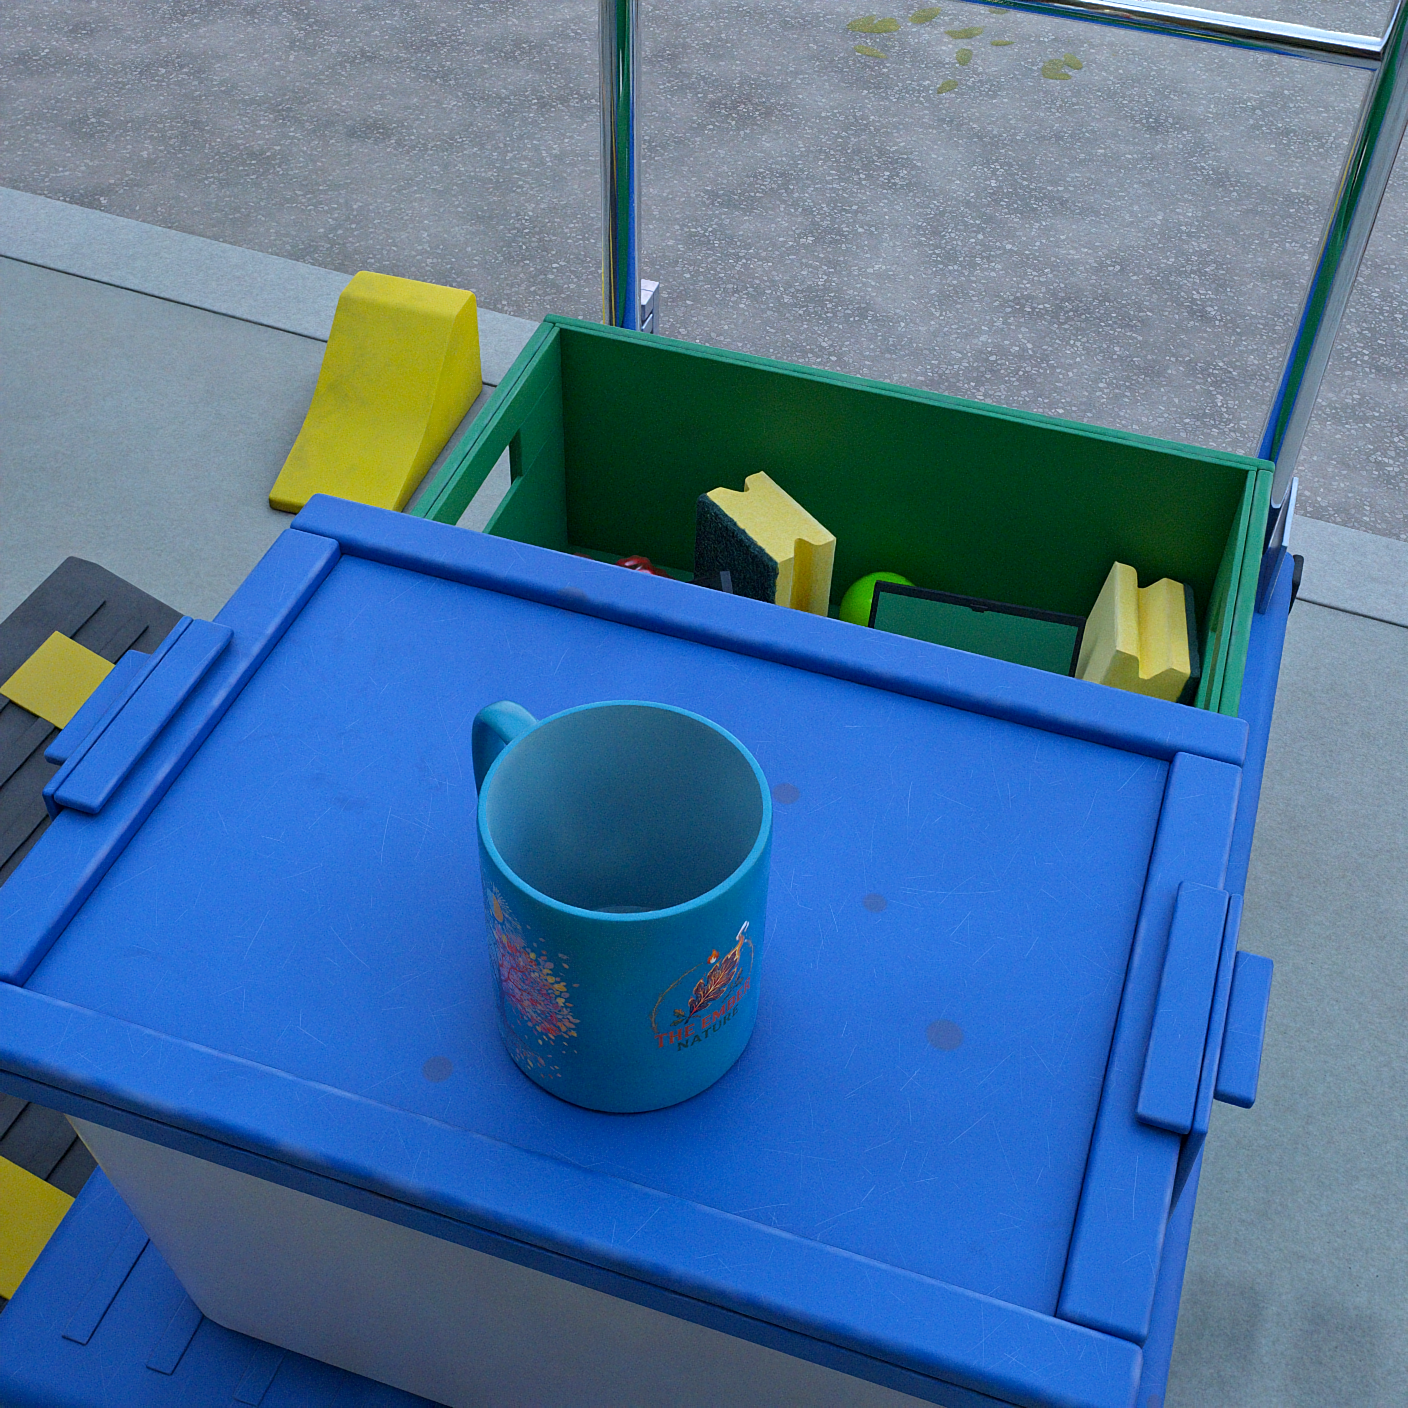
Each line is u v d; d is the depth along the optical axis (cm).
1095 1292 52.1
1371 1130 102.8
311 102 184.7
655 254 166.2
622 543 108.1
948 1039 59.1
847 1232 54.1
